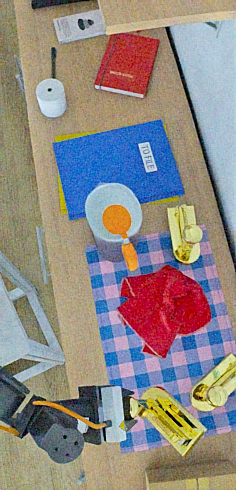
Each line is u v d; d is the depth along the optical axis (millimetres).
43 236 2119
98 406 759
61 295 1132
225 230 1225
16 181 2200
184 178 1223
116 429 713
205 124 1217
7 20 2500
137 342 1098
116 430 713
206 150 1260
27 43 1358
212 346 1094
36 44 1357
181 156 1242
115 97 1297
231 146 1041
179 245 1148
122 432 722
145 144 1239
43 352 1314
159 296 1110
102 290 1135
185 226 1122
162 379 1072
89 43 1356
